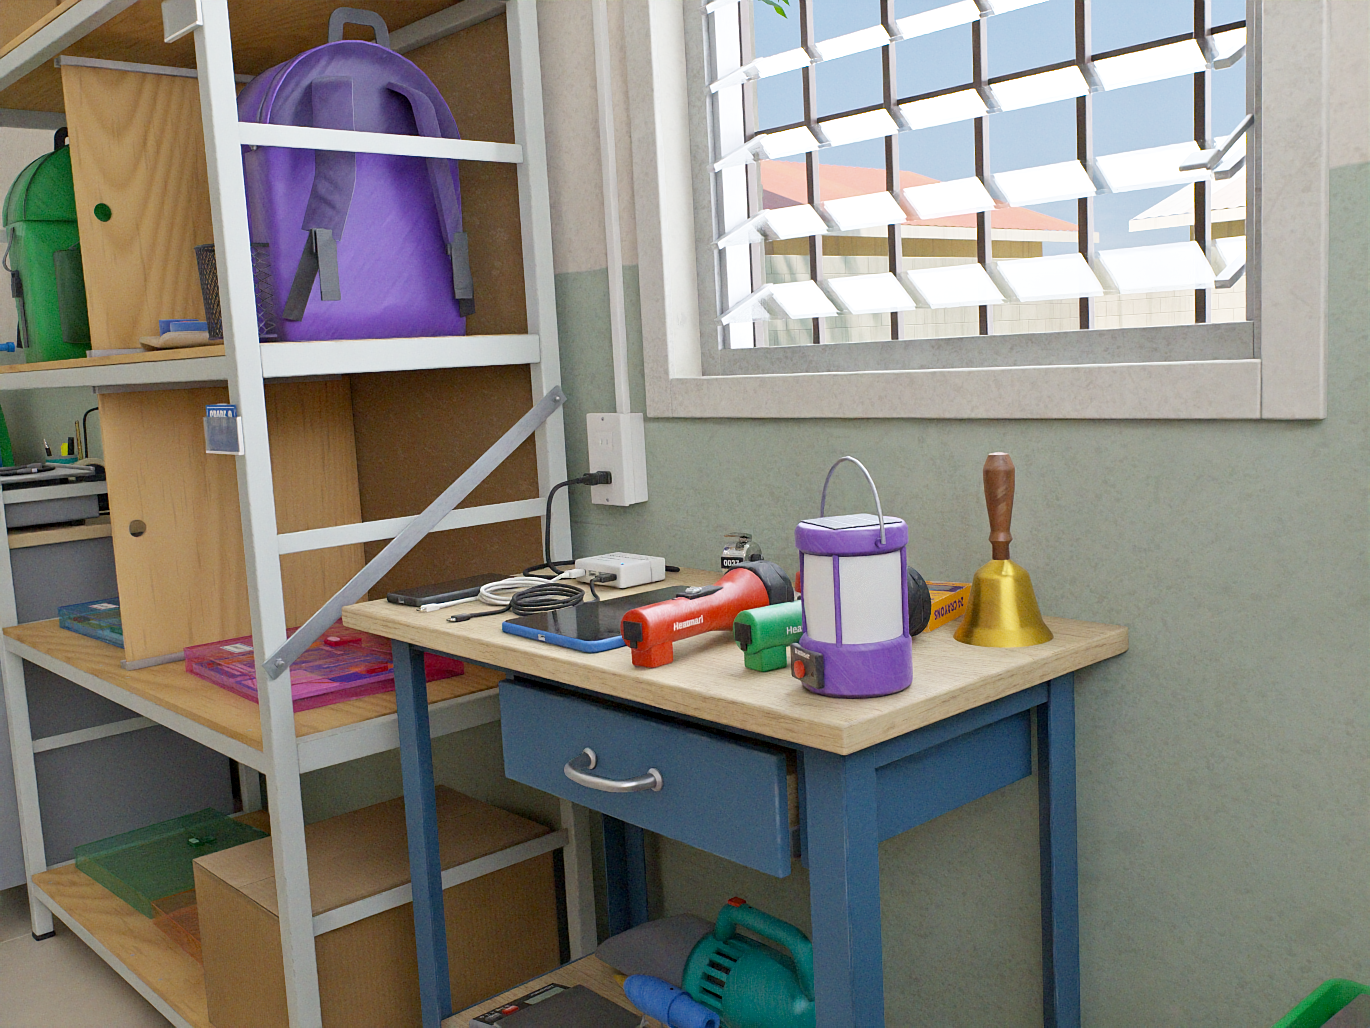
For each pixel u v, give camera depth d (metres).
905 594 1.020
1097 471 1.210
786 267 14.003
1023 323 17.030
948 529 1.346
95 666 2.005
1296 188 1.036
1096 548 1.221
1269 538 1.098
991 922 1.367
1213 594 1.141
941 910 1.416
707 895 1.712
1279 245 1.051
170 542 2.003
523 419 1.721
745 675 1.098
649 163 1.604
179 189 1.983
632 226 1.661
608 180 1.666
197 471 2.025
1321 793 1.092
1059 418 1.221
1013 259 16.799
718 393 1.562
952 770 1.170
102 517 2.655
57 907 2.314
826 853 1.027
